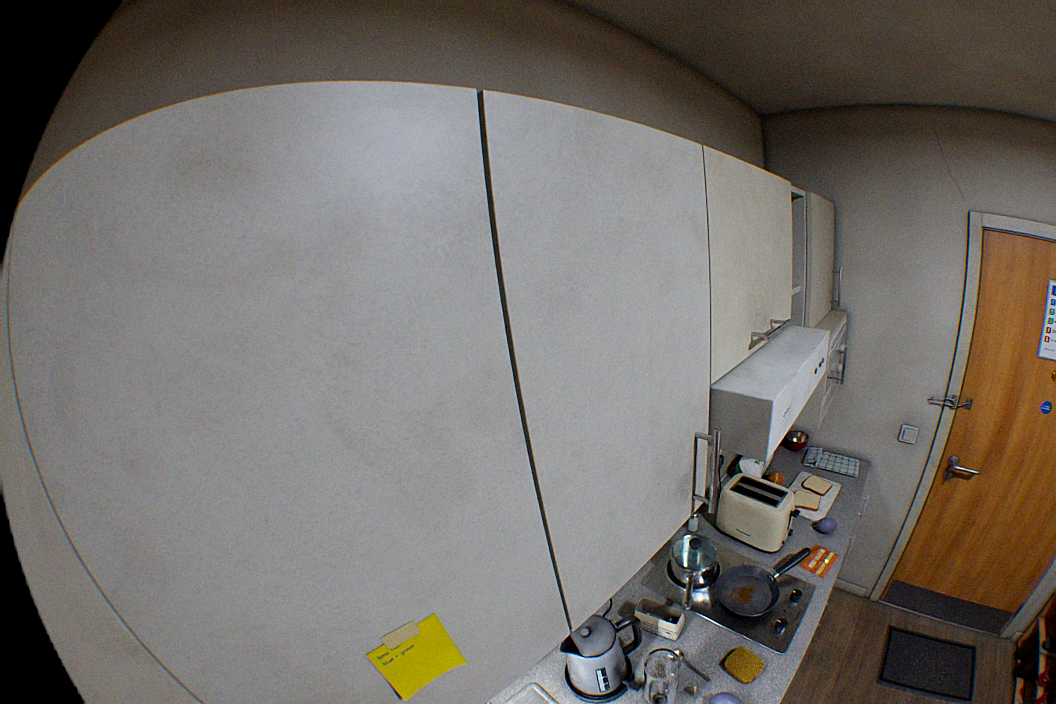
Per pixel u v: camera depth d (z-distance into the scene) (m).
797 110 1.242
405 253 0.225
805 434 1.714
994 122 0.706
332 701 0.208
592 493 0.422
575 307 0.351
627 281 0.400
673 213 0.442
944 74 0.611
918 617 1.419
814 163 1.298
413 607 0.268
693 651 0.862
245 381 0.162
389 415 0.237
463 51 0.466
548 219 0.307
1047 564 0.858
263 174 0.145
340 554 0.218
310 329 0.189
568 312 0.345
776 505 1.123
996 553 1.089
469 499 0.299
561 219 0.318
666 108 0.875
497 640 0.348
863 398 1.478
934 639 1.248
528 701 0.754
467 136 0.236
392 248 0.218
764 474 1.545
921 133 0.945
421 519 0.267
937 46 0.488
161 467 0.123
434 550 0.279
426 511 0.269
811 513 1.282
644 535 0.535
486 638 0.335
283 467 0.185
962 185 0.910
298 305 0.180
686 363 0.528
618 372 0.416
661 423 0.506
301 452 0.194
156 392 0.119
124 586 0.089
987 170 0.811
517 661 0.377
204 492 0.145
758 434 0.568
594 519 0.434
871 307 1.343
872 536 1.589
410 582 0.264
